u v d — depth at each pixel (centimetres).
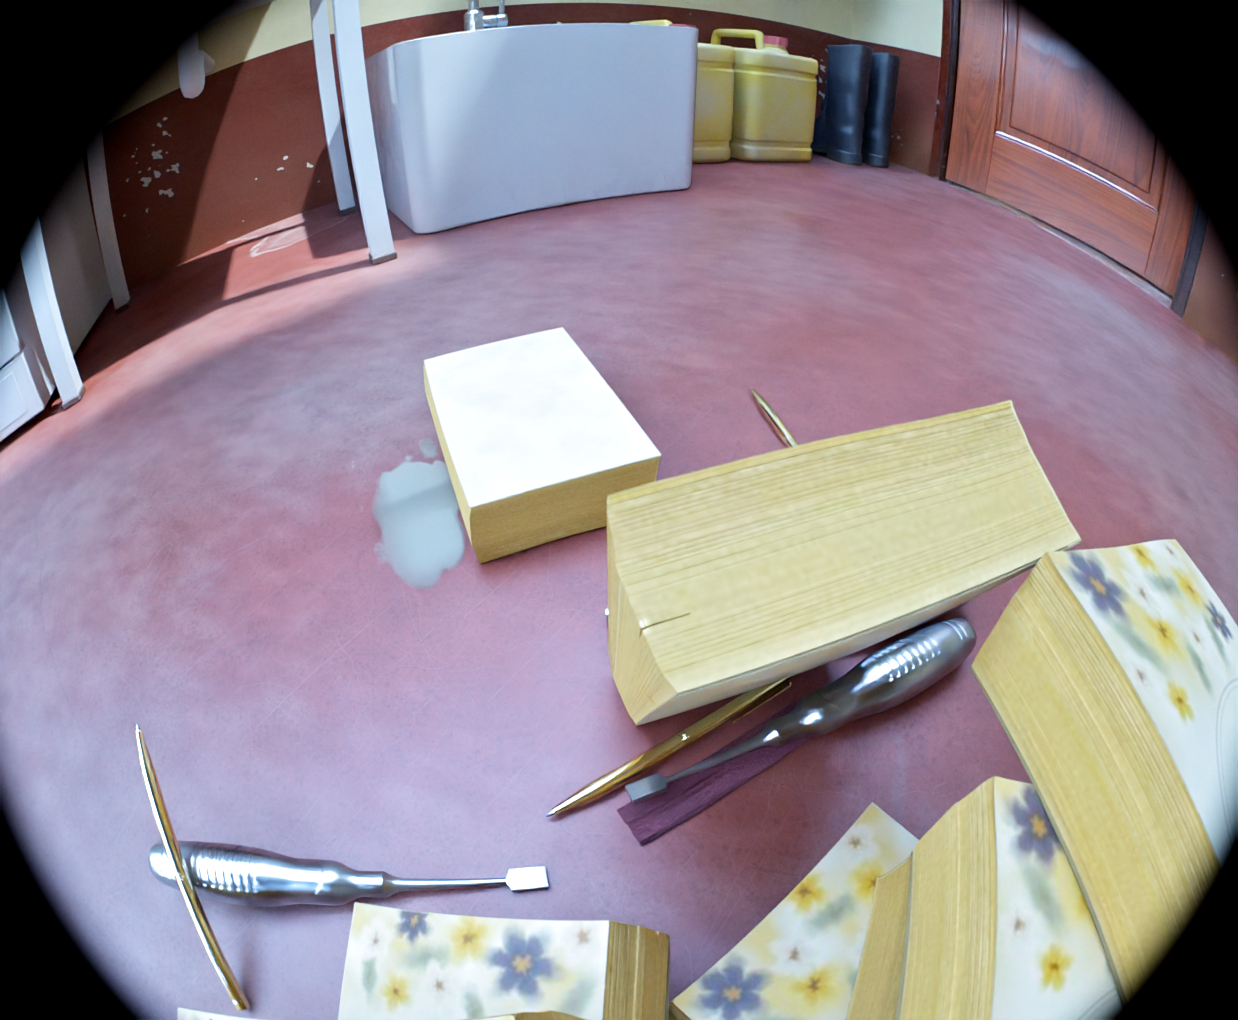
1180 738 8.2
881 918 16.1
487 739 27.3
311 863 20.7
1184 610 11.8
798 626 11.4
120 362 60.8
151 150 71.4
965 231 93.5
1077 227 112.9
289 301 65.3
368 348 53.6
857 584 11.7
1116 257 107.7
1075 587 11.2
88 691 26.9
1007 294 70.0
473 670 29.9
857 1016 13.6
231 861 19.2
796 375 49.0
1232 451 48.1
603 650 30.8
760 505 12.2
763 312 57.5
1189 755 7.9
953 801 24.4
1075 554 12.2
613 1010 12.6
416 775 25.9
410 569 34.3
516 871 22.6
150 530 37.0
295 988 17.9
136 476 41.9
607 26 65.6
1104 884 8.8
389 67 61.4
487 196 78.7
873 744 26.8
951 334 57.5
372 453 42.1
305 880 19.9
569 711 28.5
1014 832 10.8
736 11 112.3
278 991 17.6
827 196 98.3
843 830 24.0
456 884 21.8
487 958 14.8
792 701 28.7
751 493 12.3
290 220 100.6
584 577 34.1
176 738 25.8
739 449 41.9
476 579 34.0
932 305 62.8
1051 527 12.2
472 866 23.1
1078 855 9.9
